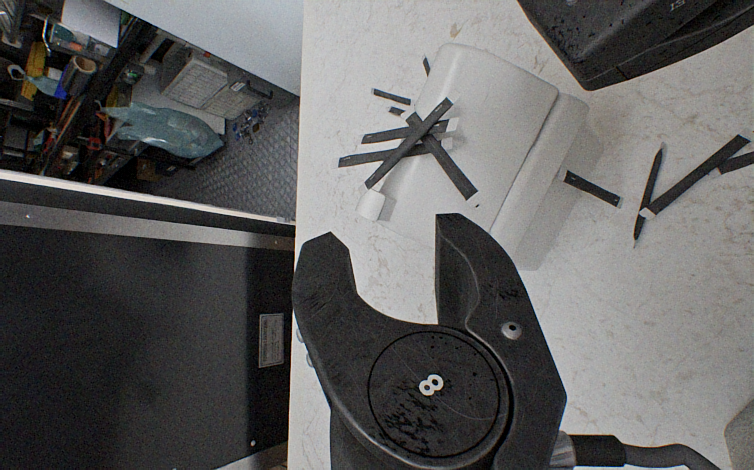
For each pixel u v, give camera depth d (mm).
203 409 663
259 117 2444
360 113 665
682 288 341
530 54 465
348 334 119
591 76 155
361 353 113
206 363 679
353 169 661
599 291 385
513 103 297
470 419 94
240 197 2536
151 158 2874
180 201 1264
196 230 701
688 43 145
